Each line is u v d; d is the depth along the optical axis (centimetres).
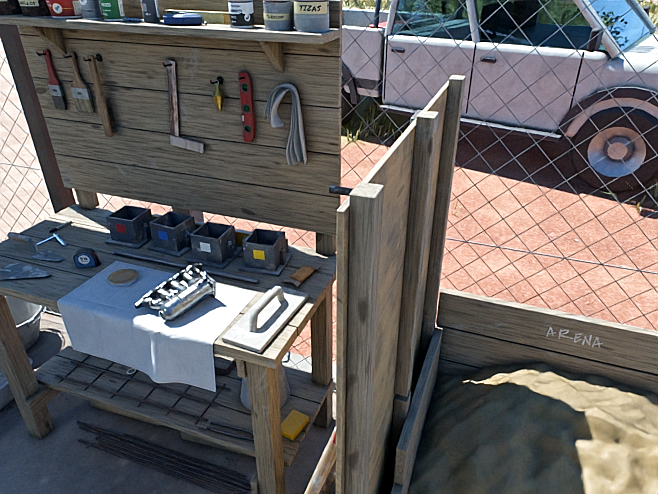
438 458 169.6
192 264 171.5
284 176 178.7
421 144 112.4
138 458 213.9
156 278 176.9
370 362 90.4
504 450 162.1
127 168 203.4
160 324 154.4
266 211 188.6
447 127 149.7
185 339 150.5
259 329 150.2
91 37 180.7
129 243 197.2
